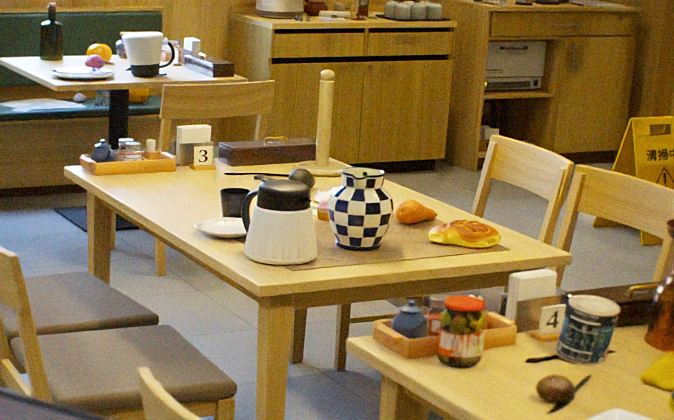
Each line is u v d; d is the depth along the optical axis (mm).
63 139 6208
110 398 2934
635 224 3720
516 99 7581
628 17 7331
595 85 7366
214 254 3094
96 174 3794
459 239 3233
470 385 2375
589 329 2468
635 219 3721
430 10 6906
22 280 2780
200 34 6826
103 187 3669
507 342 2580
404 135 6982
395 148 6982
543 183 4036
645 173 5905
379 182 3135
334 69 6696
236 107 5064
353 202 3113
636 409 2296
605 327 2470
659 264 3594
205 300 4899
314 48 6615
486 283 3226
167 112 4958
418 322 2533
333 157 6839
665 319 2578
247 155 3998
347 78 6742
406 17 6832
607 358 2537
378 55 6780
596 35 7304
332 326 4687
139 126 6352
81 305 3508
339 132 6812
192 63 5761
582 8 7167
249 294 3083
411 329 2528
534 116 7459
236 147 3981
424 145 7053
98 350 3194
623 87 7454
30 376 2861
